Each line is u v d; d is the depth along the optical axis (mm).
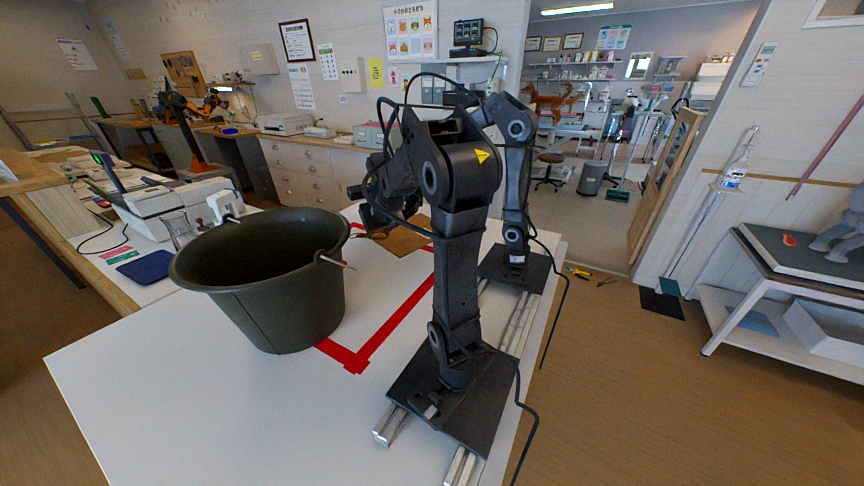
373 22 2051
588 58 5981
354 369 551
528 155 628
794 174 1352
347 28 2179
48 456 1108
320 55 2428
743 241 1411
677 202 1640
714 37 4975
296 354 583
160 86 4003
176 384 529
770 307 1562
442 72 1967
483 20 1576
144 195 1011
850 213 1126
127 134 4845
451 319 395
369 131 2024
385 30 2027
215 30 2960
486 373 502
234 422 469
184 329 647
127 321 671
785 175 1369
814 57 1167
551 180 3661
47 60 3981
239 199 1291
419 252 919
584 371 1396
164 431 458
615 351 1495
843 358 1250
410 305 705
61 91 4149
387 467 412
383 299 726
